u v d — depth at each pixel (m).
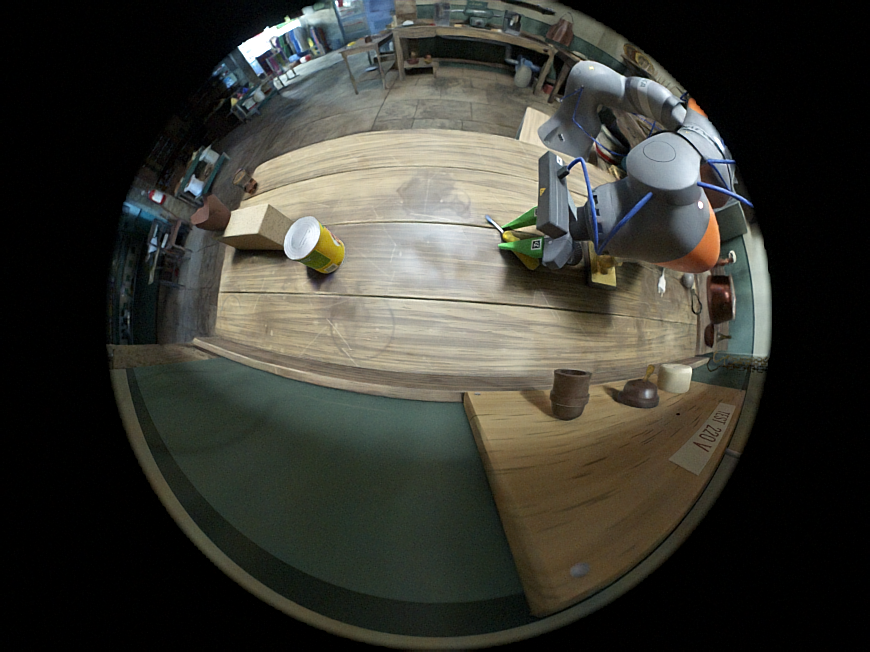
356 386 0.271
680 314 0.366
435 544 0.057
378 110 1.315
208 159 0.930
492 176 0.379
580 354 0.362
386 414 0.218
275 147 1.311
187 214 1.105
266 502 0.052
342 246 0.361
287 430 0.137
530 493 0.072
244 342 0.362
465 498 0.094
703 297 0.369
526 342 0.363
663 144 0.057
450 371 0.361
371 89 1.344
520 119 1.311
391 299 0.366
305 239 0.269
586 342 0.363
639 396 0.146
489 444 0.128
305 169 0.382
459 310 0.366
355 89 1.248
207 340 0.294
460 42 0.882
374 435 0.167
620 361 0.360
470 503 0.090
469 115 1.307
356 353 0.362
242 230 0.258
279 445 0.111
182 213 0.988
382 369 0.361
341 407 0.216
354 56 1.453
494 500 0.091
